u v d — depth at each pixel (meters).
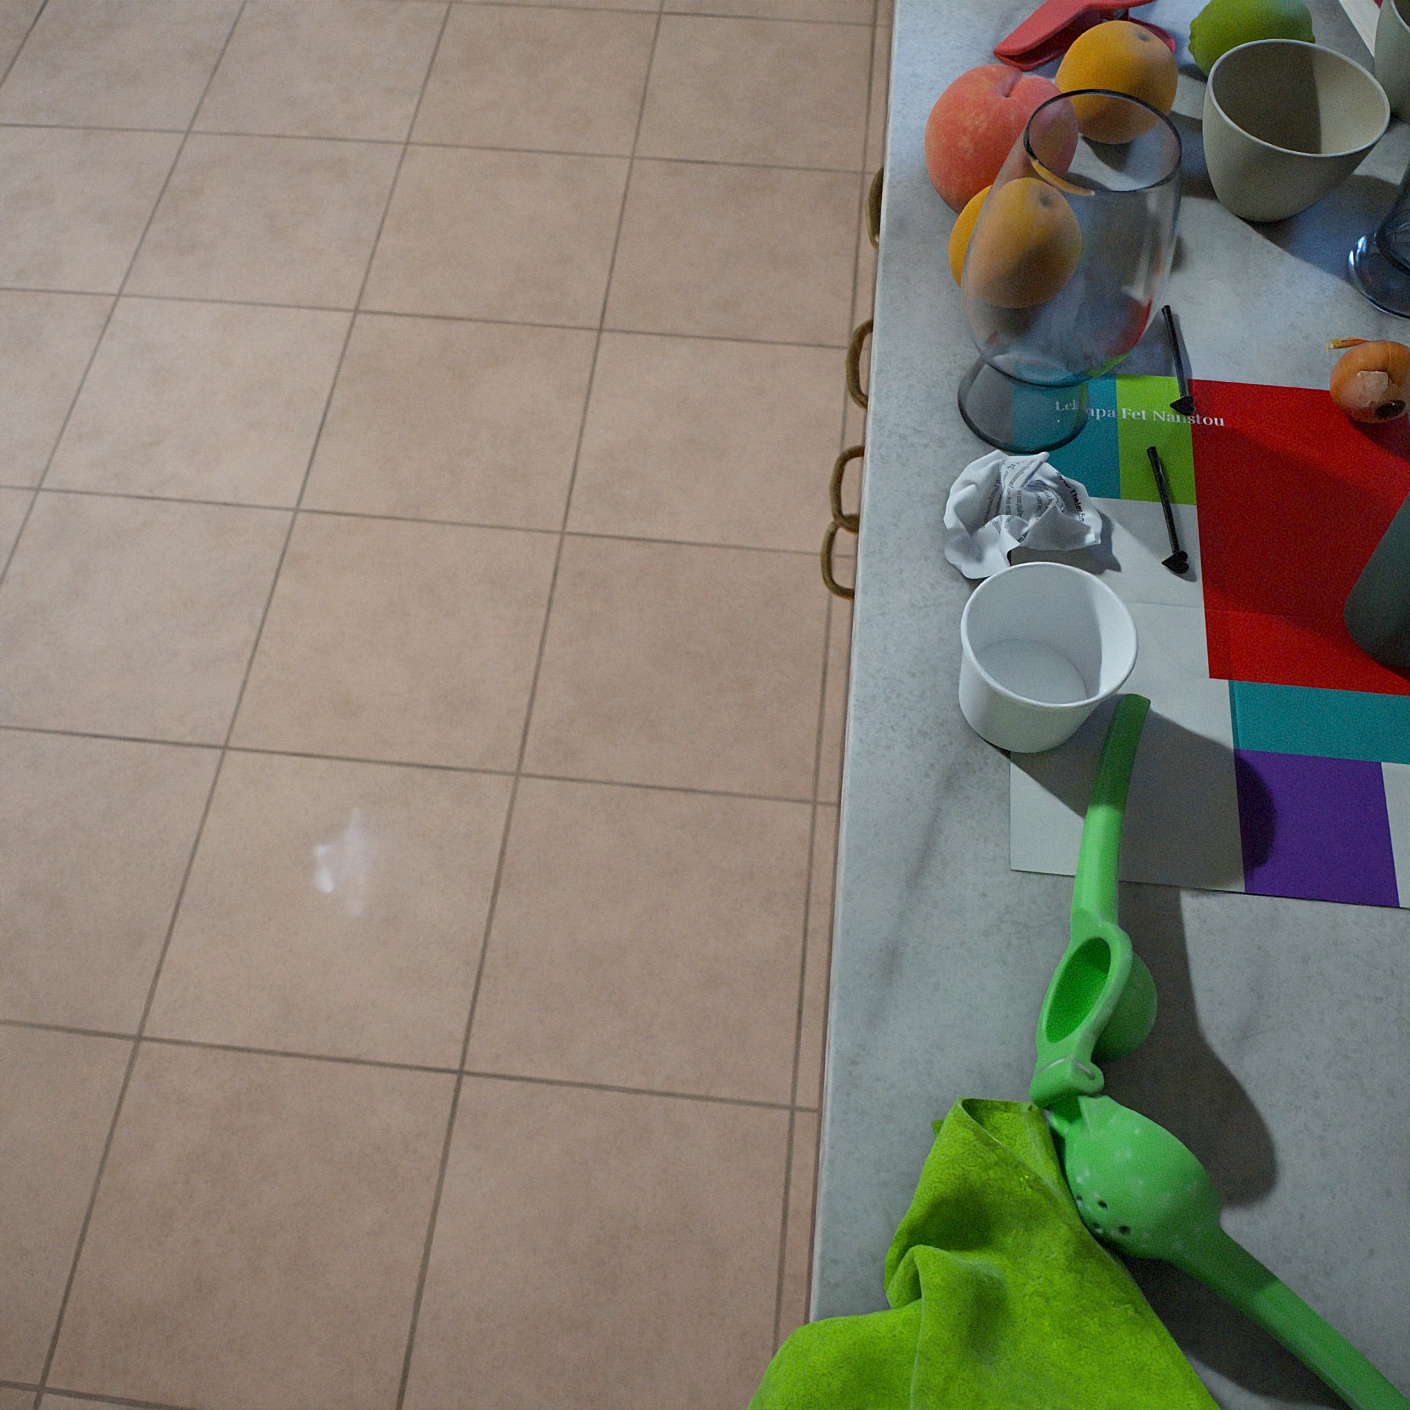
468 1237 1.390
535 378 1.911
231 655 1.709
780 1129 1.436
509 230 2.044
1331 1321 0.527
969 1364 0.490
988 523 0.691
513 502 1.813
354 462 1.846
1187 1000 0.586
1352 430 0.726
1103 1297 0.504
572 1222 1.396
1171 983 0.589
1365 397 0.700
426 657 1.705
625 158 2.113
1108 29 0.781
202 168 2.115
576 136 2.137
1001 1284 0.519
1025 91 0.744
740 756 1.636
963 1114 0.534
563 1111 1.447
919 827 0.624
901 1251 0.532
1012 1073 0.572
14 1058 1.478
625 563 1.767
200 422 1.881
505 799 1.613
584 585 1.752
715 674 1.689
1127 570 0.686
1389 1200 0.547
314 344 1.944
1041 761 0.638
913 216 0.803
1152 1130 0.504
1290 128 0.802
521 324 1.958
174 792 1.623
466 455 1.850
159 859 1.584
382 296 1.985
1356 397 0.703
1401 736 0.642
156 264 2.021
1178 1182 0.494
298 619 1.732
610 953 1.525
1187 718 0.647
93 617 1.737
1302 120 0.797
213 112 2.176
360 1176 1.419
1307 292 0.773
